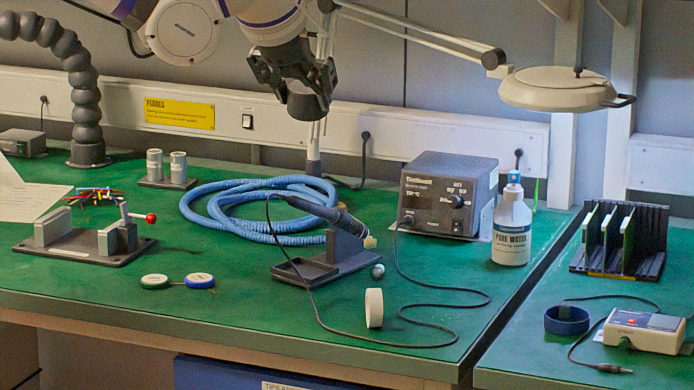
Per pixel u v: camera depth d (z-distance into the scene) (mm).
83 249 2515
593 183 2790
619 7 2543
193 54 1978
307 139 2889
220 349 2295
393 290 2375
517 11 2751
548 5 2505
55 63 3139
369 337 2202
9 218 2682
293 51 2235
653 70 2691
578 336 2211
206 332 2255
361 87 2905
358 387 2246
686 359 2138
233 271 2447
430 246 2565
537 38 2751
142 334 2340
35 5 3117
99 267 2460
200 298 2338
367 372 2214
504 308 2319
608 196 2718
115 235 2498
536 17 2741
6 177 2906
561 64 2681
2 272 2435
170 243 2569
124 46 3068
